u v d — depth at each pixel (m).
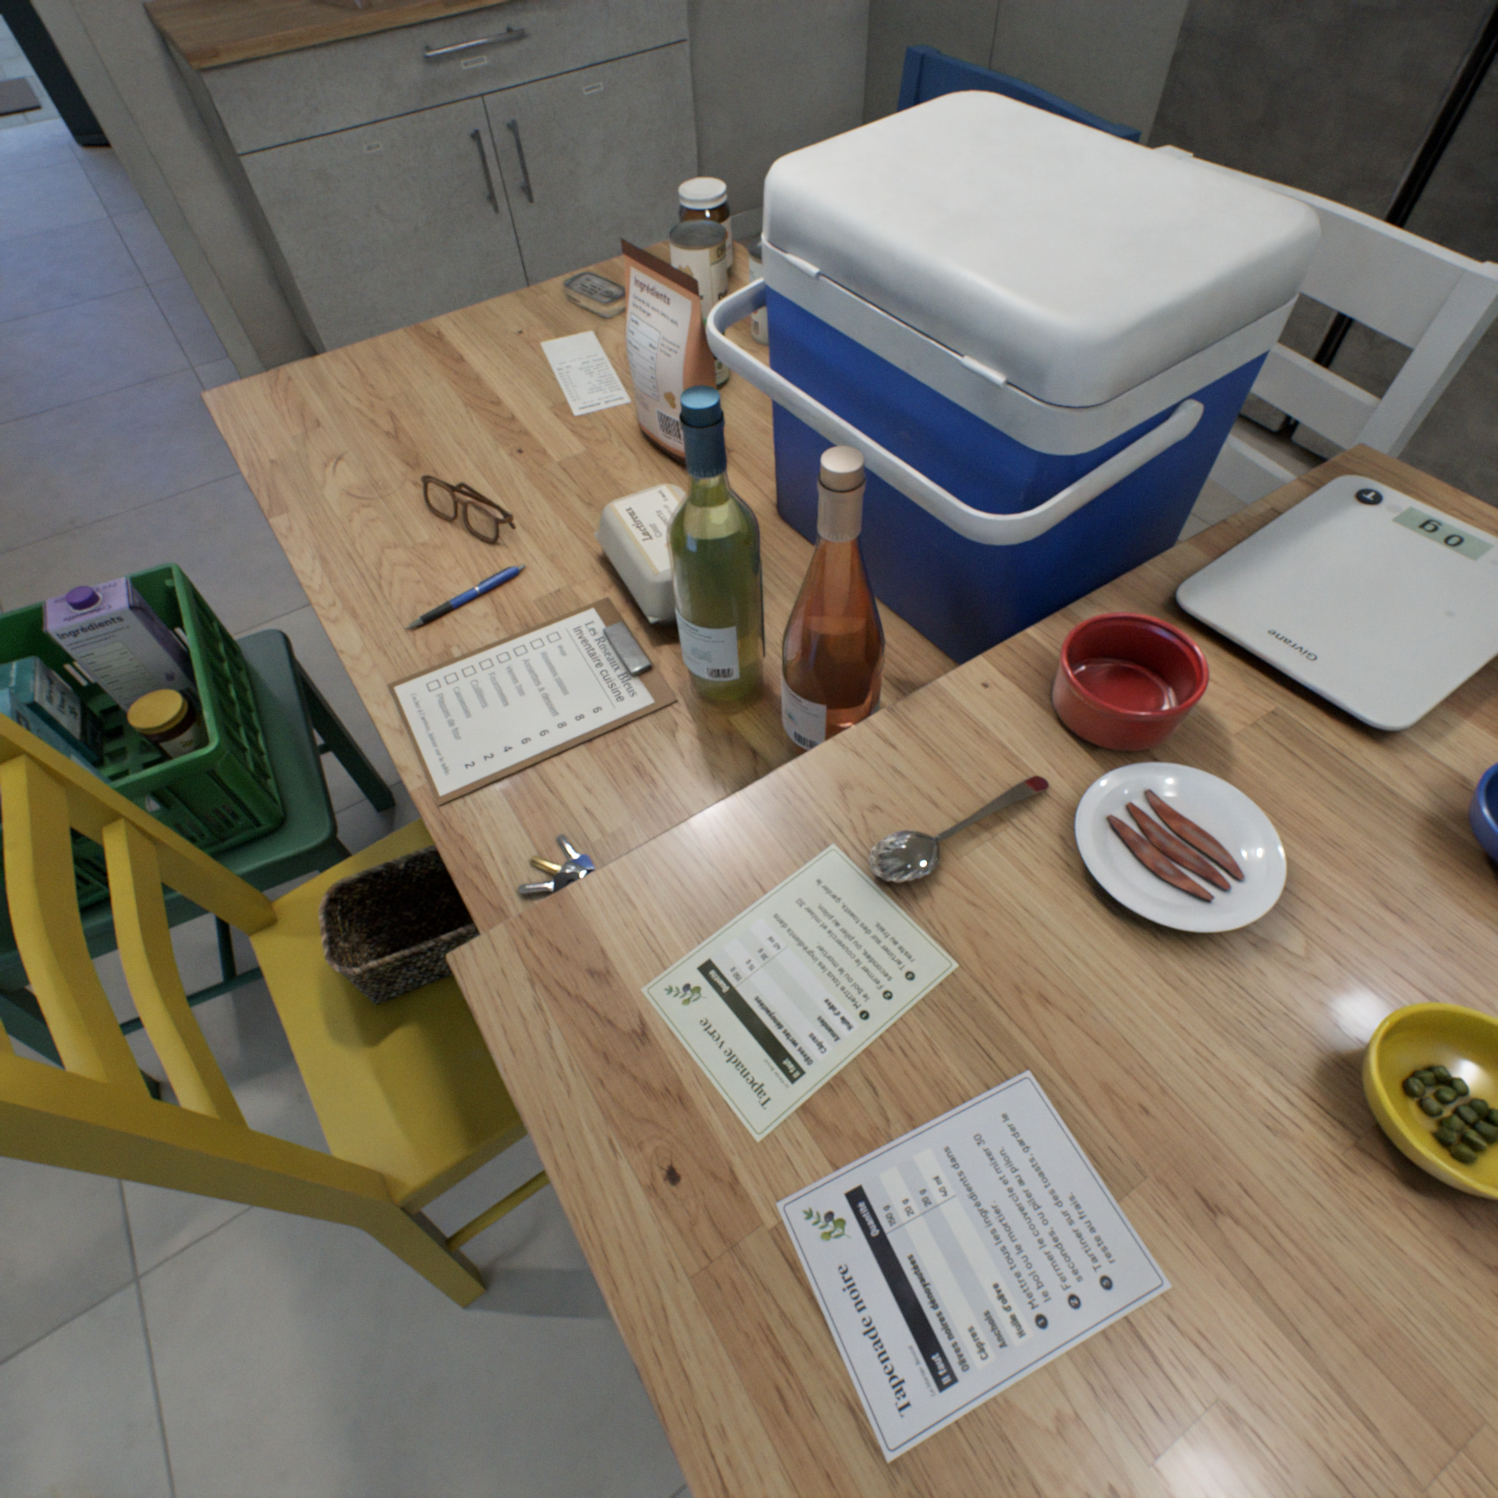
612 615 0.915
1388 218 1.824
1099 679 0.620
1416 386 0.913
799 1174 0.447
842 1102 0.466
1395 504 0.695
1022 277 0.610
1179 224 0.640
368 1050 0.960
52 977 0.635
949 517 0.652
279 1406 1.160
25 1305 1.245
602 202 2.374
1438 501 0.721
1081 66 2.290
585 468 1.071
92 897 1.065
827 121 2.941
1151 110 2.192
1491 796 0.542
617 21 2.131
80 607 1.088
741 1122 0.462
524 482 1.060
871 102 2.936
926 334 0.674
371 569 0.978
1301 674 0.600
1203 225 0.637
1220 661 0.634
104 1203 1.314
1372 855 0.538
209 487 2.333
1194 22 1.949
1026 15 2.355
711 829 0.570
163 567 1.187
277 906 1.070
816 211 0.704
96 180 3.508
